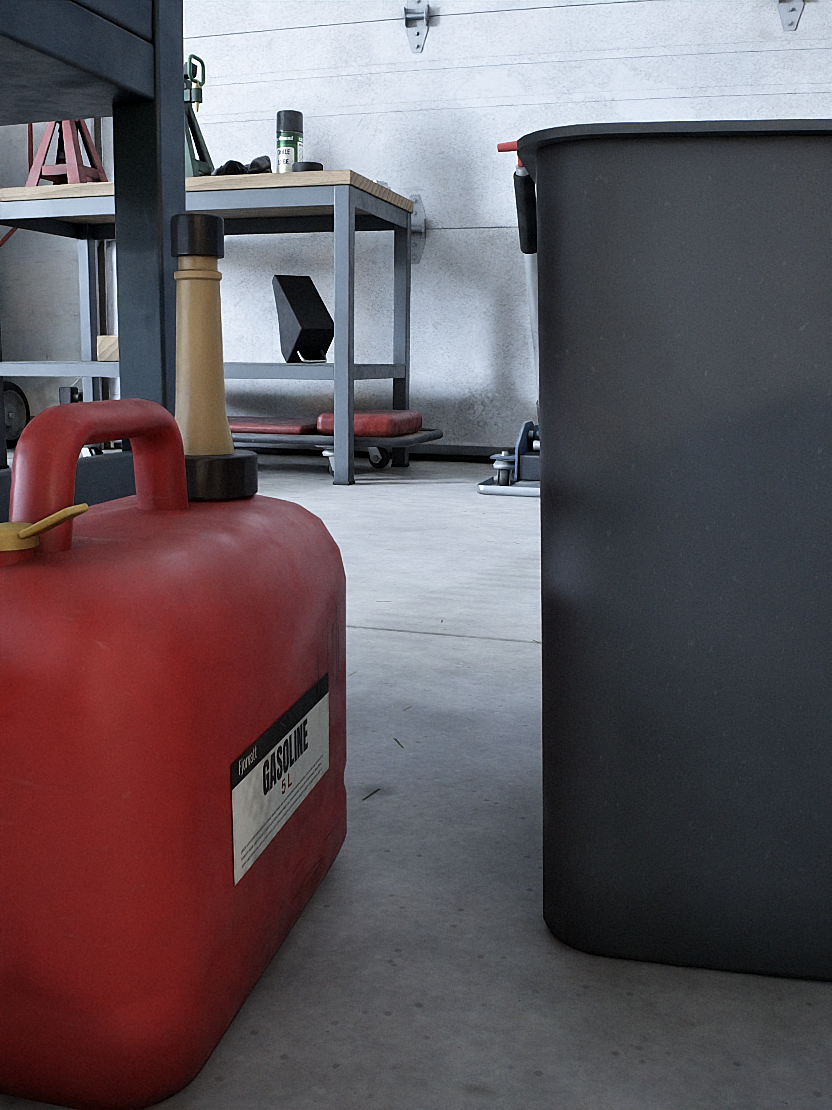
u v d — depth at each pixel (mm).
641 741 449
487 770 701
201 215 491
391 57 2676
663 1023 430
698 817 450
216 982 390
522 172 1694
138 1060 360
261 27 2759
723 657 433
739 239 397
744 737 438
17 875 349
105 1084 358
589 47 2534
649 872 461
